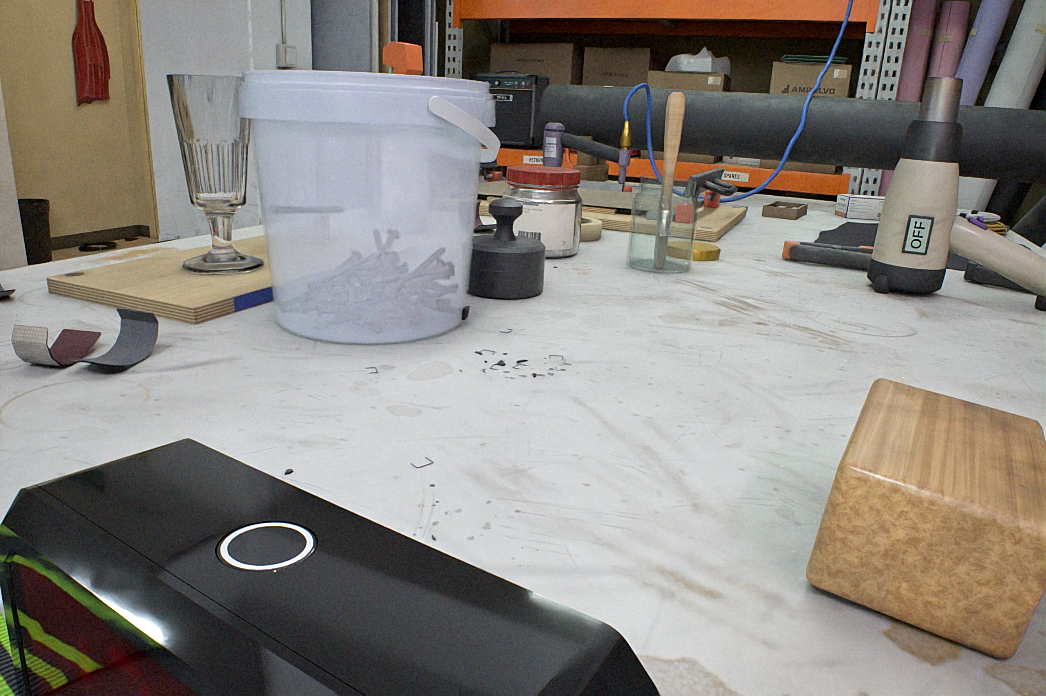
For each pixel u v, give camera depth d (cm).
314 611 13.1
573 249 90.3
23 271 70.8
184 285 62.2
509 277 67.8
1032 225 262.1
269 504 16.9
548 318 63.1
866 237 122.3
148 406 41.1
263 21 259.4
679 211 113.1
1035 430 29.6
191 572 13.9
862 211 148.1
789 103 164.9
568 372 50.2
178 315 56.9
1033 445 28.1
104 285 61.0
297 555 14.9
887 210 79.1
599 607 26.2
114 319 56.8
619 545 30.1
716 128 170.9
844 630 25.4
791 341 60.1
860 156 161.4
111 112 496.5
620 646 13.1
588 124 183.6
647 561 29.1
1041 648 24.7
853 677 23.2
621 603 26.5
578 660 12.4
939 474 24.8
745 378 50.7
